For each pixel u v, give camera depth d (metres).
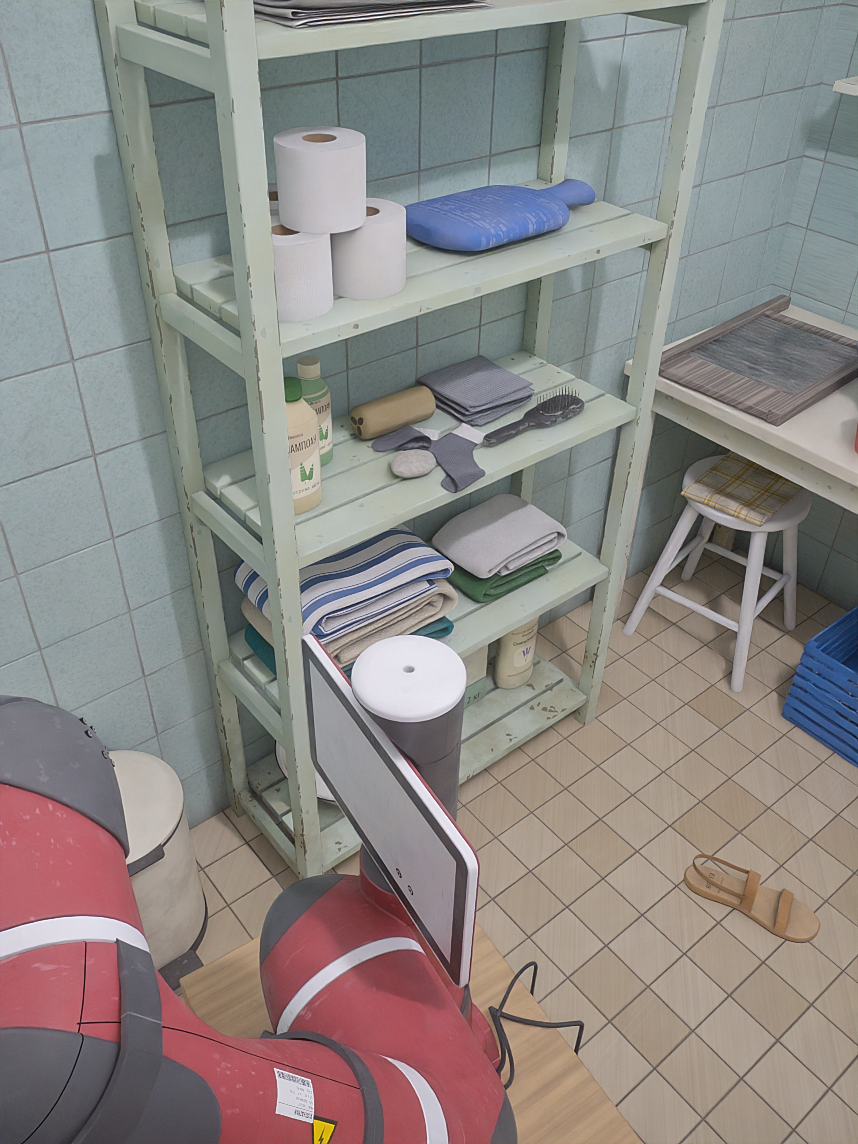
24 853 0.431
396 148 1.498
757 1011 1.720
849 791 2.115
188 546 1.608
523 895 1.896
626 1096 1.604
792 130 2.139
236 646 1.760
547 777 2.130
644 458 2.240
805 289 2.340
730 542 2.772
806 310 2.344
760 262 2.322
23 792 0.456
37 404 1.331
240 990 1.122
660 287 1.594
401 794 0.690
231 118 0.985
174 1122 0.403
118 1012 0.400
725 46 1.864
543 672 2.248
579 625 2.532
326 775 0.851
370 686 0.666
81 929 0.413
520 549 1.846
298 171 1.143
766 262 2.339
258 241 1.071
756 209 2.201
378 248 1.235
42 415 1.343
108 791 0.490
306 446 1.390
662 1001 1.734
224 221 1.374
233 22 0.936
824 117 2.147
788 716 2.268
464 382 1.731
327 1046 0.558
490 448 1.614
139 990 0.409
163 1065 0.402
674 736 2.234
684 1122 1.572
